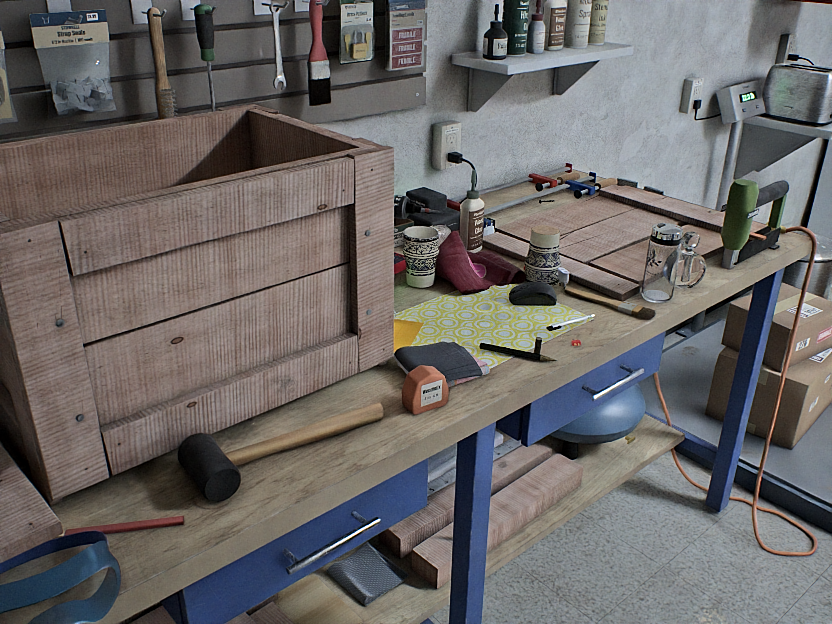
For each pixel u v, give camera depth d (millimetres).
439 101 2113
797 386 2517
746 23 3010
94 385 1076
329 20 1791
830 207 3901
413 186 2158
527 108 2355
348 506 1252
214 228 1093
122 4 1473
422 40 1911
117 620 967
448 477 2114
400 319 1606
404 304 1670
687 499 2501
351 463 1189
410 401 1293
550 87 2391
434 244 1701
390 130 2036
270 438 1186
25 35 1384
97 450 1092
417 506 1375
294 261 1228
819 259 3182
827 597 2149
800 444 2634
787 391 2545
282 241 1200
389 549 1978
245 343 1220
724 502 2428
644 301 1699
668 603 2123
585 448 2362
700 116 3023
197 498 1114
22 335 968
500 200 2278
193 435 1150
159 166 1414
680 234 1627
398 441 1240
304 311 1276
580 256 1866
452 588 1629
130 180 1388
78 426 1060
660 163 2951
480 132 2258
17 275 939
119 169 1368
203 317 1154
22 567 994
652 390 2920
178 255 1092
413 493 1354
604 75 2545
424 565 1873
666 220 2093
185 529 1059
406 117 2057
